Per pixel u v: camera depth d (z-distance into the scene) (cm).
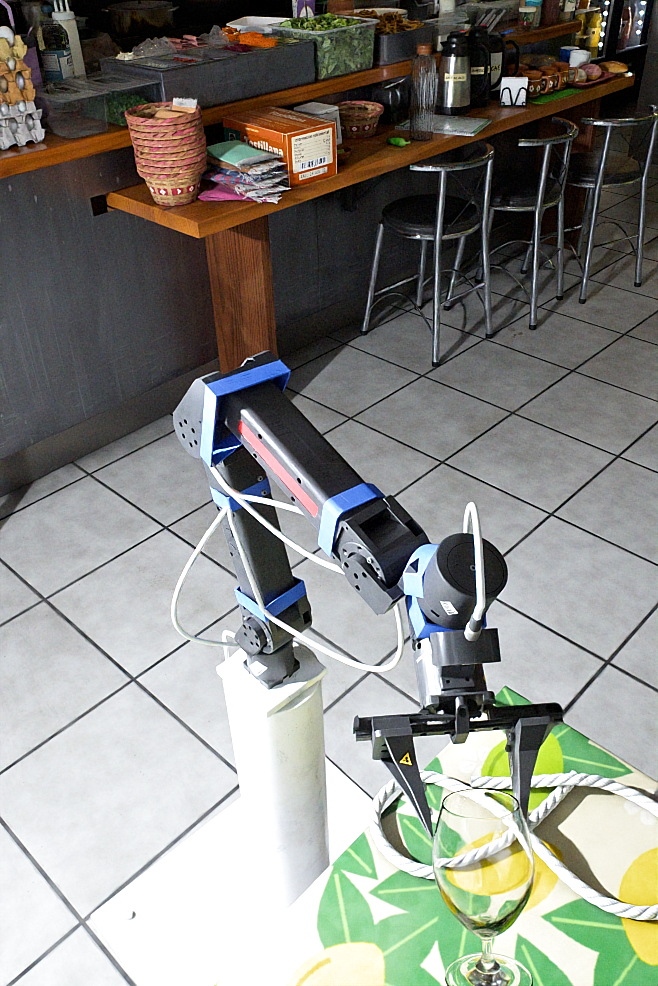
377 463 263.4
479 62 303.1
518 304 355.9
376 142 276.1
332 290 326.8
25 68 211.5
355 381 305.8
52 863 159.1
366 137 281.5
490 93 312.6
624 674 192.9
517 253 402.5
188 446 86.9
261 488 90.2
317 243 309.7
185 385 289.8
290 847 121.4
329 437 276.1
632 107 634.6
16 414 245.3
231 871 155.8
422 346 326.8
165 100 238.0
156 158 217.3
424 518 240.7
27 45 230.8
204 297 280.1
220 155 232.6
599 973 71.6
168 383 283.6
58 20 245.3
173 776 173.8
